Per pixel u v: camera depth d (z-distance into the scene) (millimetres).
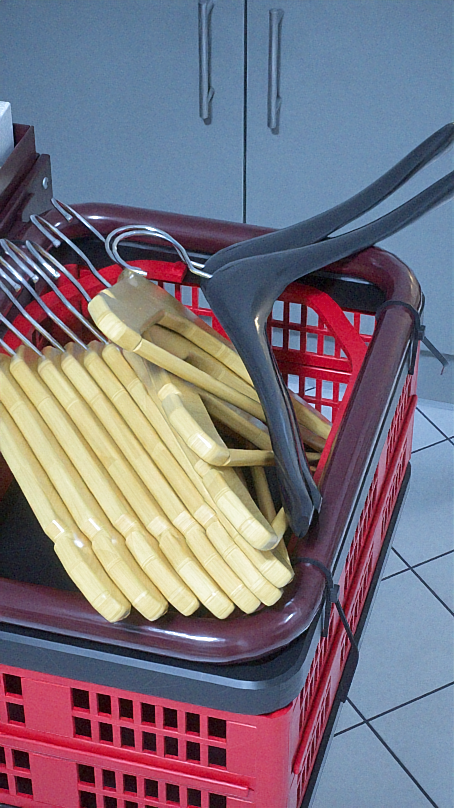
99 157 2601
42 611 1000
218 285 1188
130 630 990
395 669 2376
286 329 1339
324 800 2210
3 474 1328
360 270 1266
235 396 1091
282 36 2404
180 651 986
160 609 956
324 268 1277
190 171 2574
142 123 2547
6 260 1255
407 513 2608
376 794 2217
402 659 2389
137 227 1248
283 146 2507
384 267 1252
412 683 2357
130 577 959
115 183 2621
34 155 1343
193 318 1229
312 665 1071
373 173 2494
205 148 2543
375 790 2221
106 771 1152
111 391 1110
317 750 1149
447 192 1312
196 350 1204
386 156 2473
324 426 1303
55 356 1164
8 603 1005
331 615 1107
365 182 2507
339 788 2224
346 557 1098
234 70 2455
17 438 1060
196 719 1185
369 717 2312
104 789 1085
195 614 1259
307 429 1199
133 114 2542
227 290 1184
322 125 2470
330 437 1164
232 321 1159
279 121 2485
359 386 1150
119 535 1009
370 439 1115
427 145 1336
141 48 2473
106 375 1119
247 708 1000
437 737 2286
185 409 966
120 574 961
